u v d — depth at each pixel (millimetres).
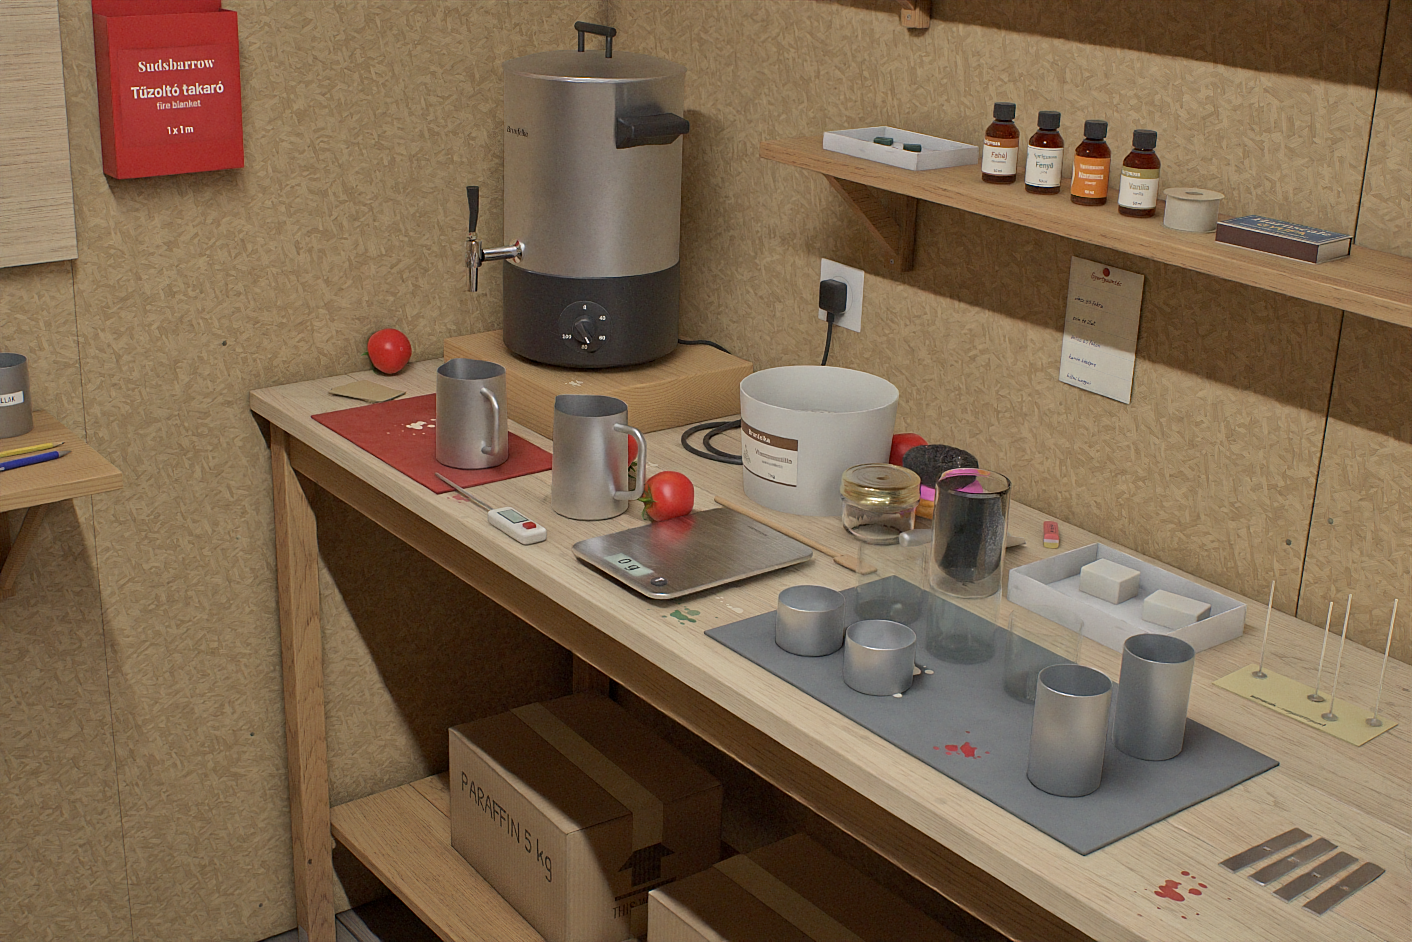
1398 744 1626
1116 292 2000
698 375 2398
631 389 2335
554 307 2341
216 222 2396
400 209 2561
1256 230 1699
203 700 2597
